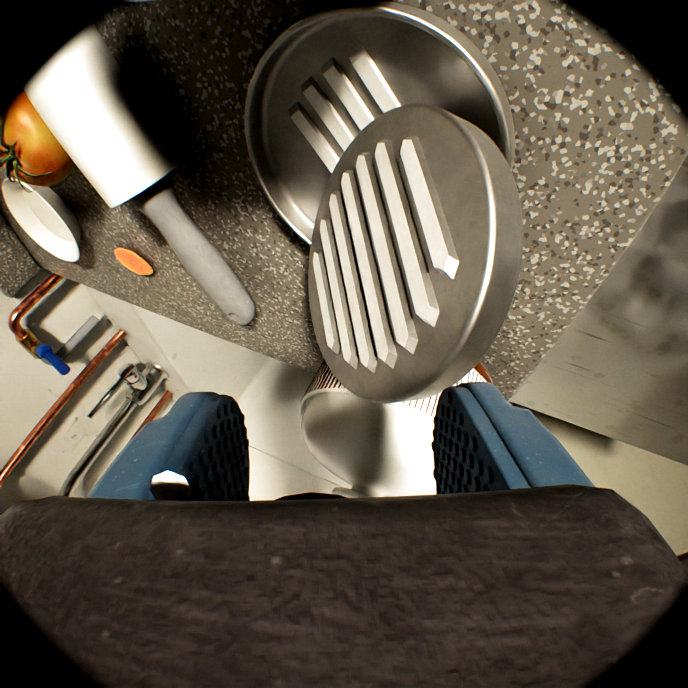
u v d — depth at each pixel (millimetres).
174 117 196
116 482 54
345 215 157
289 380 1017
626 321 305
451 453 83
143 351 680
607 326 318
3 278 417
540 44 110
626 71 103
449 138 105
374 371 141
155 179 193
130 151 180
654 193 131
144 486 54
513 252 100
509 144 129
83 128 165
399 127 125
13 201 320
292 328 323
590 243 160
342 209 157
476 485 65
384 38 126
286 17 135
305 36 135
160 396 849
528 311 206
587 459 1039
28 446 507
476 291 99
